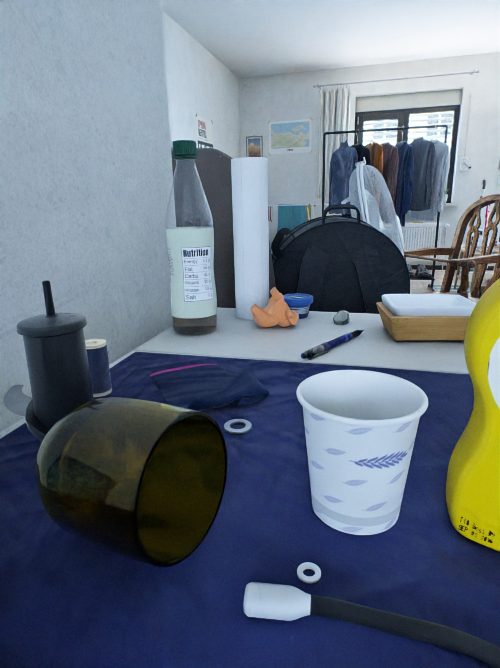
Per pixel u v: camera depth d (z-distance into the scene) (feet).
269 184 20.932
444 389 1.454
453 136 18.784
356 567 0.758
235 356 1.829
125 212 2.040
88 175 1.765
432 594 0.703
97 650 0.627
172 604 0.696
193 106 15.399
